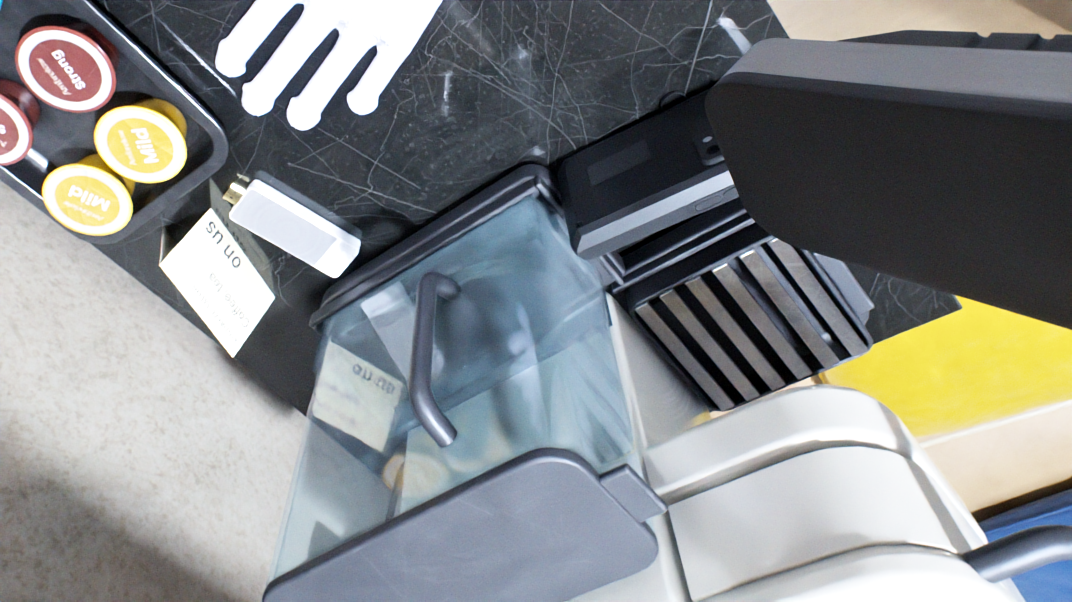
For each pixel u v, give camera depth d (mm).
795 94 68
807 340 515
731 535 357
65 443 482
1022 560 311
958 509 374
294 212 521
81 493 474
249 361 609
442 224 515
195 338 608
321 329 546
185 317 587
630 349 490
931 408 1097
